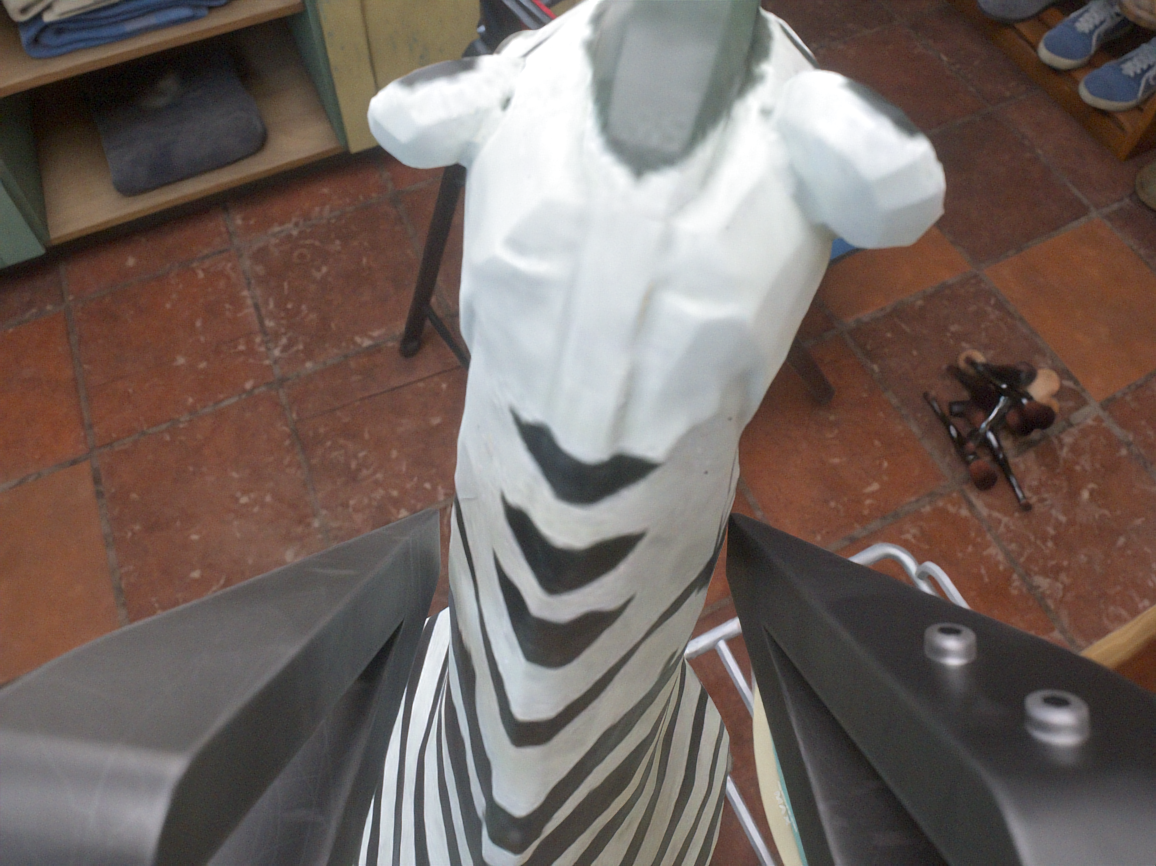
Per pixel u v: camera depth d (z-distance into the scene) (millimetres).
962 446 1452
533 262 88
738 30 89
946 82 1989
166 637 87
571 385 90
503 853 126
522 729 112
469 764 132
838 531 1393
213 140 1664
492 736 120
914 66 2019
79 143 1728
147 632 87
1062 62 1880
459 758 138
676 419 91
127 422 1499
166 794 63
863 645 87
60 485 1432
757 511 1414
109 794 63
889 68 2015
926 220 85
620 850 157
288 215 1763
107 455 1464
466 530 118
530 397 93
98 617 1310
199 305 1638
